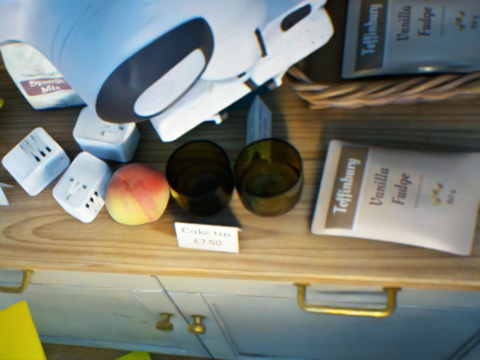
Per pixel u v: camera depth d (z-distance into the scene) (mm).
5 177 1015
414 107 843
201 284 1016
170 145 939
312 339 1307
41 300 1330
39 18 582
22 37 611
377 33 848
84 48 550
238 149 904
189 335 1407
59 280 1121
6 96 1059
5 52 909
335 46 893
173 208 910
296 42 688
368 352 1345
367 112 861
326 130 871
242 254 860
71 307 1352
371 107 861
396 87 783
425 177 781
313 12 654
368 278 803
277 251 846
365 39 855
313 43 702
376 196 793
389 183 792
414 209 775
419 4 835
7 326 1079
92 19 547
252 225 867
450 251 765
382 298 949
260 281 956
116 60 535
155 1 514
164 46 531
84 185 911
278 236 851
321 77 886
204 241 864
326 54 894
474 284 765
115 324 1453
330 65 887
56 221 964
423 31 823
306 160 871
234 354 1553
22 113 1039
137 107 564
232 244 852
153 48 531
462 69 810
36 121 1026
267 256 849
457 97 823
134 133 934
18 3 578
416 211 774
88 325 1510
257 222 866
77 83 571
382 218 786
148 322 1382
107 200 881
